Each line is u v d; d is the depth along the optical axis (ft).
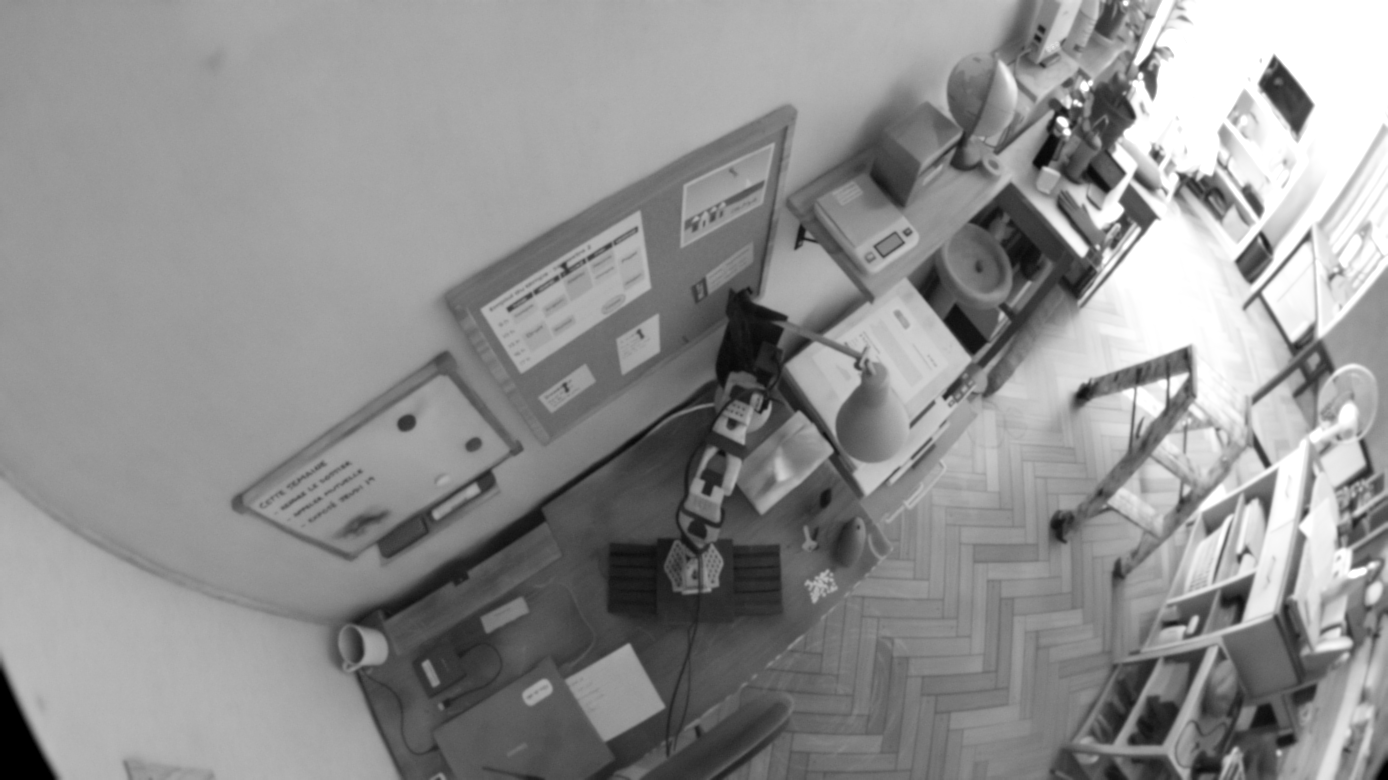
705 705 2.534
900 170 2.532
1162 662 3.279
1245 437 3.261
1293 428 5.581
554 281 1.841
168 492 0.992
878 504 3.674
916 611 4.858
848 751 4.037
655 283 2.305
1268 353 6.631
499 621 2.669
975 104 2.441
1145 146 5.974
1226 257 8.065
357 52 0.904
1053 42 3.057
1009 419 6.096
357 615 2.596
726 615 2.717
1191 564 4.360
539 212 1.636
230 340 1.014
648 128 1.713
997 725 4.016
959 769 3.784
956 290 4.744
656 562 2.887
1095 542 5.101
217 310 0.935
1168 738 2.233
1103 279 6.481
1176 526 3.980
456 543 2.839
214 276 0.885
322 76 0.871
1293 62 5.150
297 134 0.900
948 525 5.381
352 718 1.980
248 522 1.413
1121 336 6.822
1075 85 6.115
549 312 1.938
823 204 2.525
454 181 1.330
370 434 1.658
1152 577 4.694
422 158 1.209
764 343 2.842
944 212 2.648
